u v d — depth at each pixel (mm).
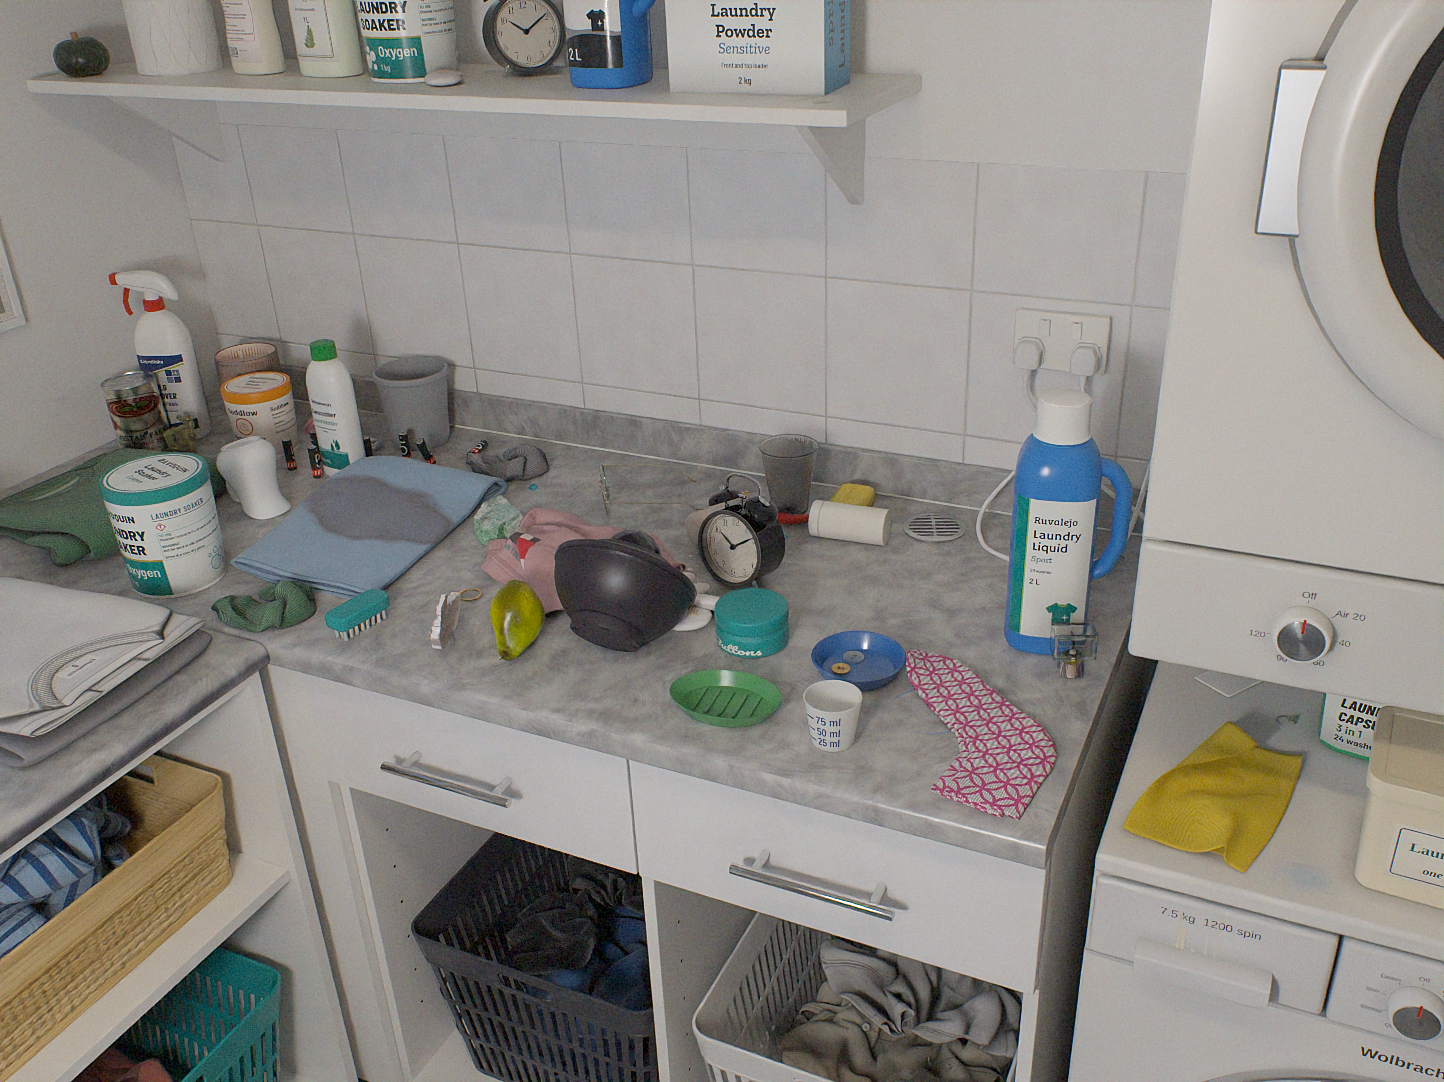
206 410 2119
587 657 1479
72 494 1868
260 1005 1697
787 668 1443
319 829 1702
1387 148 892
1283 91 909
